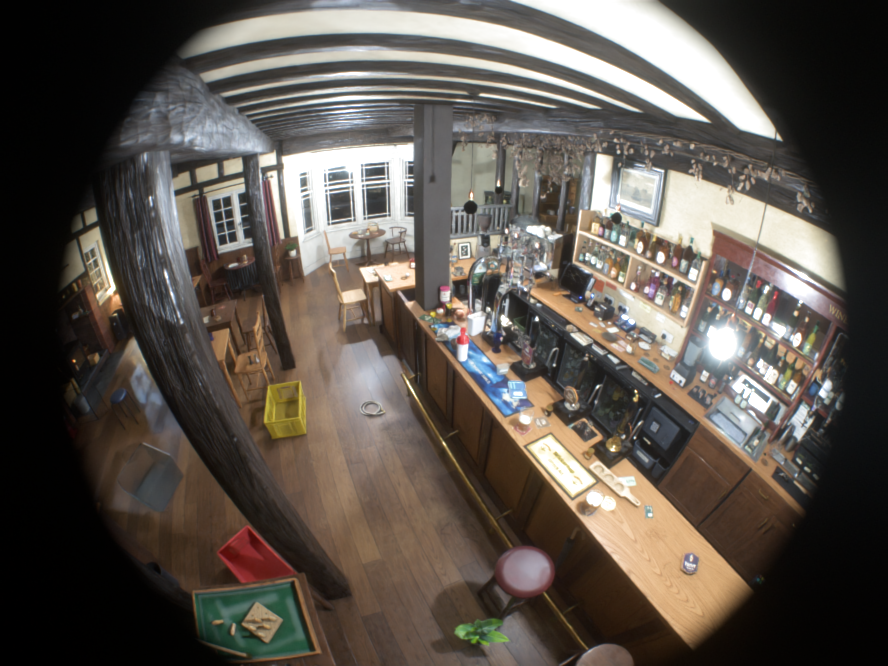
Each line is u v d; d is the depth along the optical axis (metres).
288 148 5.206
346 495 2.666
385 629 1.672
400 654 1.509
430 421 3.195
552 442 1.919
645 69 0.679
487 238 4.204
